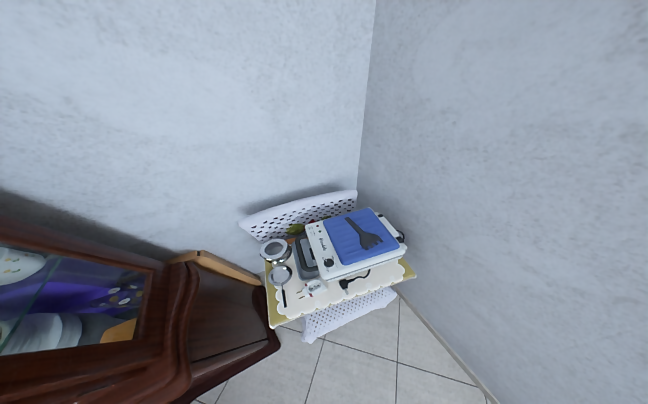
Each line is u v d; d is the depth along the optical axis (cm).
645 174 21.5
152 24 28.2
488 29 26.5
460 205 45.6
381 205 81.0
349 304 78.5
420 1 31.8
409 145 50.1
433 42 33.2
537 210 32.3
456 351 89.2
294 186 72.5
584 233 28.5
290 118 49.9
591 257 29.2
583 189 26.3
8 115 28.7
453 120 37.0
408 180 57.5
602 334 33.2
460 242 51.7
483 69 29.2
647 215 22.8
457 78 32.8
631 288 27.1
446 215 51.2
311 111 51.1
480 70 29.5
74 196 41.2
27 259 33.5
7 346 35.6
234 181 57.7
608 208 25.2
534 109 26.5
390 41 40.1
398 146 53.9
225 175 54.6
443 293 73.0
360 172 82.6
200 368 48.9
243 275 102.1
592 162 24.4
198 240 71.6
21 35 24.2
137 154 40.4
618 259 26.8
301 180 71.6
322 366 92.8
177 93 35.6
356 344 99.7
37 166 34.7
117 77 30.7
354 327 105.9
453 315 74.8
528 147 29.2
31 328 40.4
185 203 55.8
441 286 71.7
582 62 21.4
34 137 31.7
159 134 39.4
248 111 43.8
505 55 26.4
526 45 24.3
